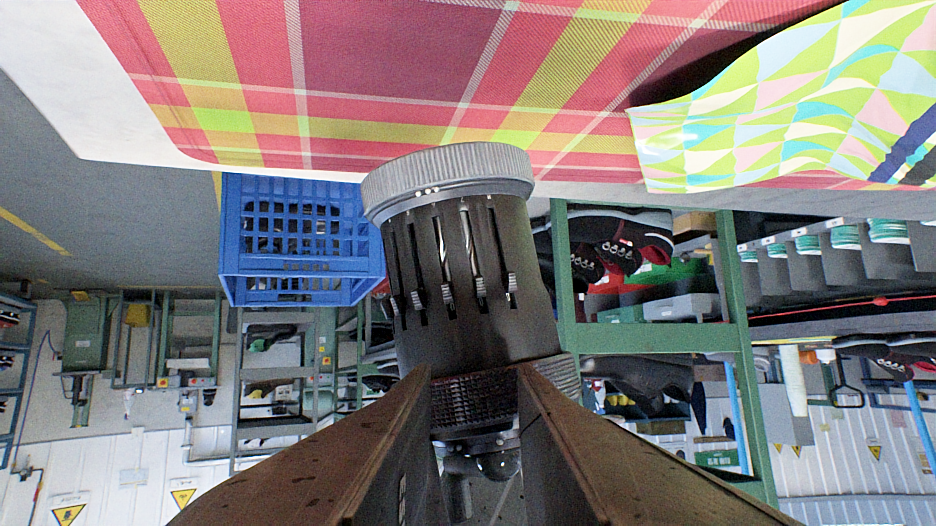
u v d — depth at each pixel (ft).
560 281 3.564
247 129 0.847
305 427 10.237
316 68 0.689
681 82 0.758
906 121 0.762
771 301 8.750
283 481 0.239
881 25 0.644
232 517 0.211
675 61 0.707
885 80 0.744
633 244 4.155
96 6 0.582
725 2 0.603
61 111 0.807
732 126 0.888
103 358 17.109
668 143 0.924
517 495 0.607
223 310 19.133
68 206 9.125
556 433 0.294
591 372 3.818
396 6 0.582
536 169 1.046
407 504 0.327
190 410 17.335
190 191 8.569
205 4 0.575
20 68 0.709
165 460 17.813
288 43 0.639
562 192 1.213
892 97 0.757
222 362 18.818
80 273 14.142
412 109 0.797
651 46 0.672
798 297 8.613
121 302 16.362
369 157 0.962
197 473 18.060
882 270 6.935
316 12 0.588
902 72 0.719
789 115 0.862
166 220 9.997
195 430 18.261
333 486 0.233
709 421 24.512
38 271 13.749
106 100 0.777
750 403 3.836
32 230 10.387
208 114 0.799
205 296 18.388
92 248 11.769
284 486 0.234
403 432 0.312
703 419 23.934
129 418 17.732
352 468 0.250
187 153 0.928
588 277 4.635
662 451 0.267
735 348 3.897
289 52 0.656
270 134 0.865
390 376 12.193
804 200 1.353
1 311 13.422
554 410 0.324
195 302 18.915
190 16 0.593
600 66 0.708
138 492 17.513
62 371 16.567
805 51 0.646
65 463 17.138
